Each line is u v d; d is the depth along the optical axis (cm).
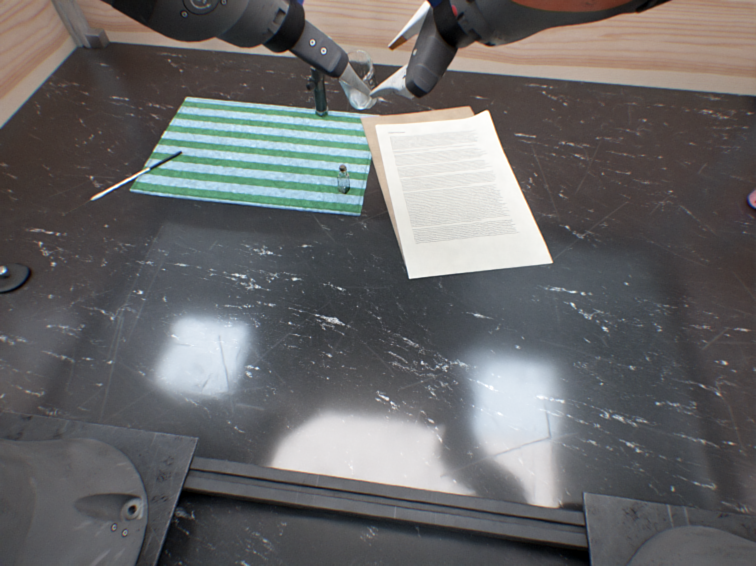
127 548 50.1
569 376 69.6
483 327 74.3
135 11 32.1
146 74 114.0
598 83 114.0
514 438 64.2
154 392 67.5
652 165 97.0
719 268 81.6
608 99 110.2
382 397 67.4
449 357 71.2
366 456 62.6
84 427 59.9
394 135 100.9
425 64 45.4
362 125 102.4
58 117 103.9
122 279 78.8
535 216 88.3
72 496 45.3
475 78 114.6
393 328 74.0
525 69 113.9
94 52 119.5
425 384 68.6
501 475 61.4
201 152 97.1
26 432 59.4
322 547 56.5
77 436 59.2
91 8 115.4
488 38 40.5
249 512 58.6
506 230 85.7
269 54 119.6
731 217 88.7
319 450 63.0
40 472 42.9
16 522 37.8
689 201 91.0
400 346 72.2
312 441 63.7
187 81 112.5
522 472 61.7
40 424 60.1
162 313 75.1
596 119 105.7
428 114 105.5
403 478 61.1
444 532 57.5
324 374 69.4
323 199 89.6
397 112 106.4
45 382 68.1
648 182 94.0
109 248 82.7
